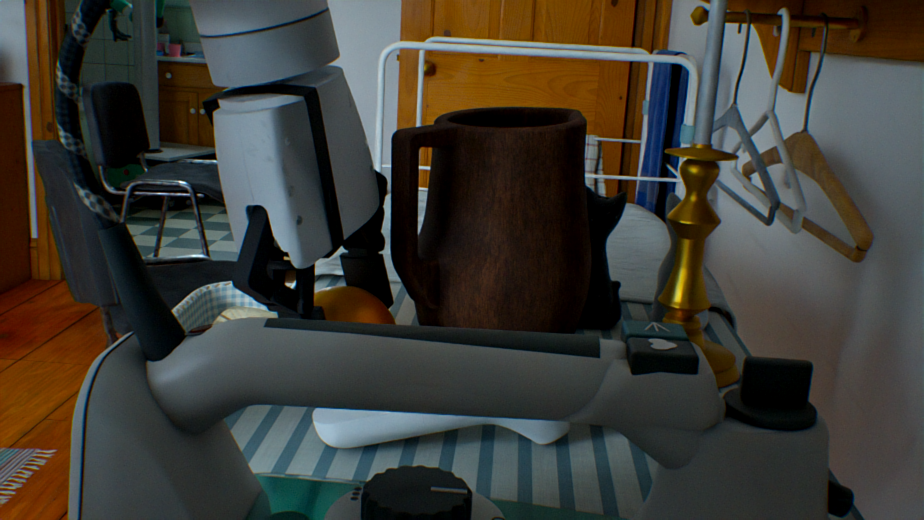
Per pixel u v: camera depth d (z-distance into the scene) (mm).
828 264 1124
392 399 319
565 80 3359
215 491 333
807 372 319
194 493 323
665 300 677
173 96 5692
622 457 546
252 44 510
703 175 649
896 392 906
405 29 3313
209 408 325
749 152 959
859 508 978
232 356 319
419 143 607
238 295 1621
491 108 707
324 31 531
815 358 1148
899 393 899
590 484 512
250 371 319
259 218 542
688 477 317
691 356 305
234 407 329
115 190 3380
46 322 3312
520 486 505
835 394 1071
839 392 1059
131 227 4781
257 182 533
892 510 897
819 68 1012
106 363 319
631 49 2145
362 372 317
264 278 540
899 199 930
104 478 310
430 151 3427
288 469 510
